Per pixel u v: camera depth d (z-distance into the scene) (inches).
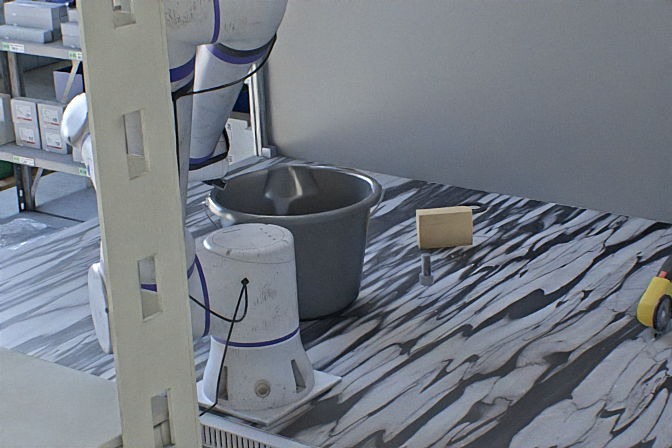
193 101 99.21
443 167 151.77
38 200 246.76
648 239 134.30
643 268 127.75
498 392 106.75
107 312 100.48
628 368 109.35
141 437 20.73
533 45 141.35
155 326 20.59
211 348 107.31
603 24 136.28
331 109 158.46
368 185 123.00
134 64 19.48
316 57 157.67
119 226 19.73
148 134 19.89
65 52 188.78
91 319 123.51
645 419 101.67
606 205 141.52
